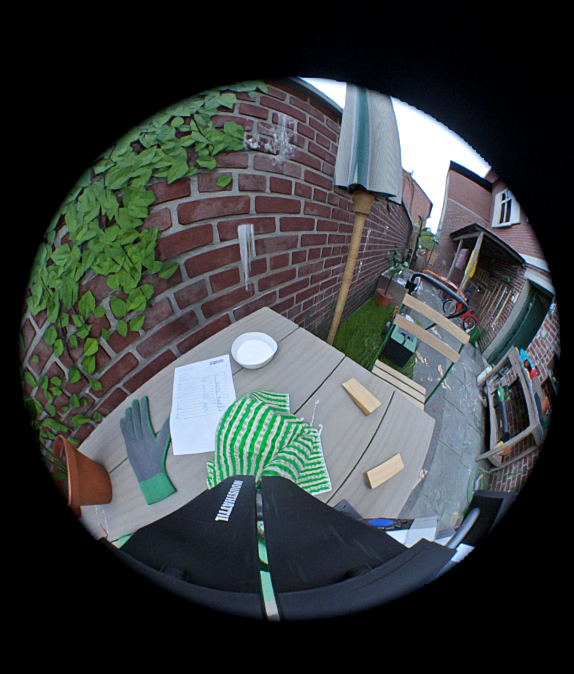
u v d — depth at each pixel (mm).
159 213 166
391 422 255
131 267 186
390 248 1823
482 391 995
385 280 1973
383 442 228
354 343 1422
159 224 184
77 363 127
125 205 86
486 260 1378
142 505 92
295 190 361
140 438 182
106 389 227
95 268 108
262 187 290
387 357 1291
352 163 195
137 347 291
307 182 362
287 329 426
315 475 190
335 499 166
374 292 2332
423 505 426
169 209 178
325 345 392
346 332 1496
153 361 352
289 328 429
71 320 90
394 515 122
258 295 568
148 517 78
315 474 192
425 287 3347
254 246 425
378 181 209
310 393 301
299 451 123
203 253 319
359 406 278
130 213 109
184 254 283
